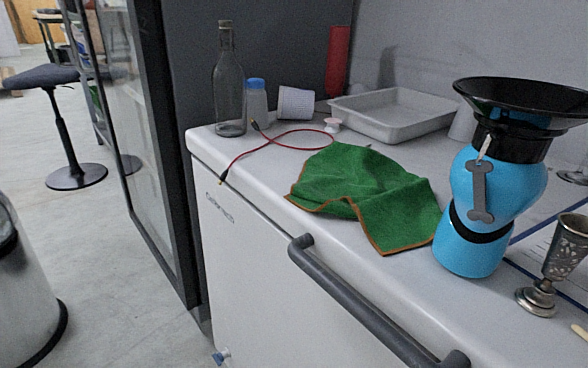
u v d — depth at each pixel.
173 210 0.925
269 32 0.879
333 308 0.477
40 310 1.117
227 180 0.636
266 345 0.737
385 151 0.674
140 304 1.340
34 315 1.093
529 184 0.299
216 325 1.035
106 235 1.703
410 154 0.665
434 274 0.380
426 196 0.491
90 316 1.284
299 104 0.775
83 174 2.196
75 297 1.360
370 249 0.415
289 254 0.435
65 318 1.258
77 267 1.505
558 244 0.305
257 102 0.727
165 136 0.820
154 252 1.324
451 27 0.844
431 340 0.341
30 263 1.074
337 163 0.603
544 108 0.326
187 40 0.757
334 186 0.540
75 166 2.154
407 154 0.665
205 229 0.844
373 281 0.386
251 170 0.587
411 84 0.976
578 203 0.516
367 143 0.708
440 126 0.781
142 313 1.303
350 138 0.729
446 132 0.778
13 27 6.776
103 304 1.334
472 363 0.309
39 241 1.648
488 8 0.769
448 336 0.323
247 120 0.749
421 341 0.353
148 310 1.316
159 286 1.423
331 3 0.965
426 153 0.671
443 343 0.330
